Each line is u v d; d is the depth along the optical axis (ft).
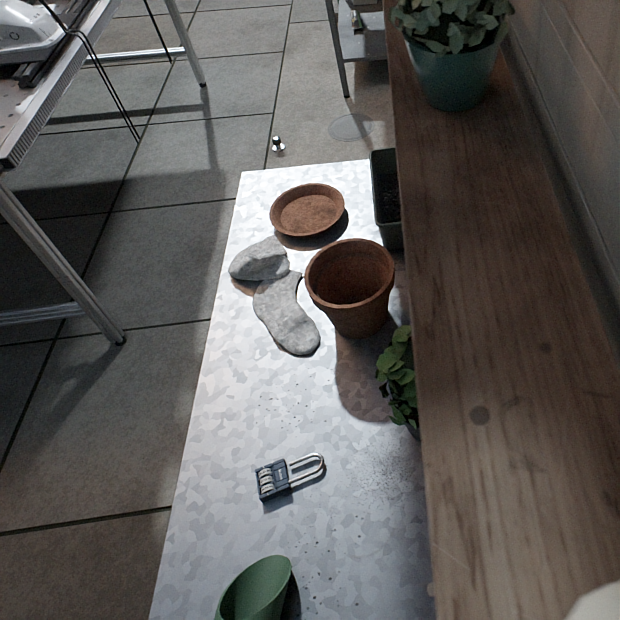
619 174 1.693
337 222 3.701
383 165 3.879
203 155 8.443
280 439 2.693
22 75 5.057
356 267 3.129
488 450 1.024
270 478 2.518
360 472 2.580
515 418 1.066
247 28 11.253
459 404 1.087
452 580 0.883
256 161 8.325
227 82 9.861
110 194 7.873
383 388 2.421
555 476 0.991
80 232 7.368
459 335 1.195
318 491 2.525
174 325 6.329
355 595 2.246
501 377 1.125
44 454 5.334
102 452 5.338
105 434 5.461
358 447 2.660
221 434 2.715
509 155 1.613
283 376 2.925
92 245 7.204
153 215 7.566
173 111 9.266
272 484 2.503
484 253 1.355
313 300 2.796
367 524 2.427
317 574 2.299
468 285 1.288
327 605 2.225
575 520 0.941
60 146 8.656
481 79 1.690
